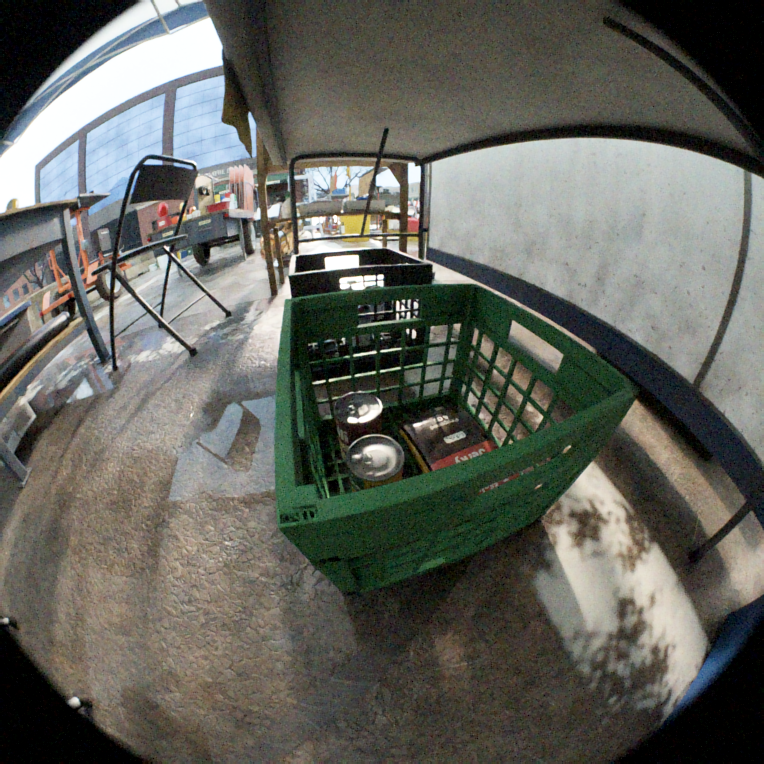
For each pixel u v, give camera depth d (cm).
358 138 62.5
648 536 24.7
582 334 62.1
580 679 10.0
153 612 17.3
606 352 54.8
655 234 30.0
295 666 17.1
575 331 64.6
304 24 8.2
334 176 521.6
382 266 53.0
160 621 16.6
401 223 127.0
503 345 37.7
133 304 169.5
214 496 37.2
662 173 19.9
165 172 47.2
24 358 30.0
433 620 23.3
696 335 26.7
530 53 10.0
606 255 46.6
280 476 12.0
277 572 28.2
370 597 26.3
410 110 39.6
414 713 12.0
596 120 19.9
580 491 36.6
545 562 27.6
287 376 19.1
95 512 26.8
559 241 60.5
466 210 99.2
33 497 19.1
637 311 42.2
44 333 41.5
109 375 68.9
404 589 27.2
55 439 37.6
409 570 26.9
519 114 31.0
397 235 106.6
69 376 68.9
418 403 54.6
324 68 20.1
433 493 11.6
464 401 53.0
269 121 38.7
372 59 18.4
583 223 49.9
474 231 99.2
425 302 41.7
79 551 18.2
